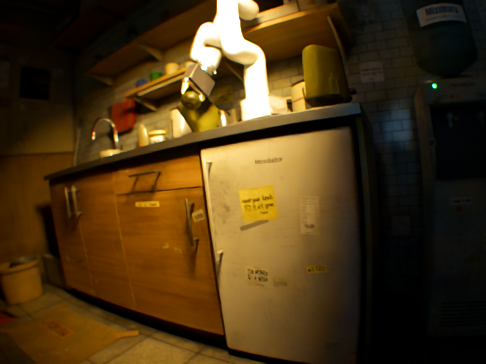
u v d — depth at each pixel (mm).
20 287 1522
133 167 1132
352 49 1167
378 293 1121
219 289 979
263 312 903
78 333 1182
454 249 795
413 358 791
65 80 2212
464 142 817
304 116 741
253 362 954
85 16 1692
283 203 824
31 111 1927
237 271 931
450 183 784
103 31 1988
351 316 760
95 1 1618
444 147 857
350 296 757
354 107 674
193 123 1130
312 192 778
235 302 953
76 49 2153
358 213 728
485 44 861
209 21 1411
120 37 1903
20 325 1199
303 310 833
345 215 741
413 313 1080
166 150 1049
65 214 1507
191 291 1060
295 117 753
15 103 1787
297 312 843
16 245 1784
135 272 1219
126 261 1241
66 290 1794
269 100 854
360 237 737
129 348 1079
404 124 1111
